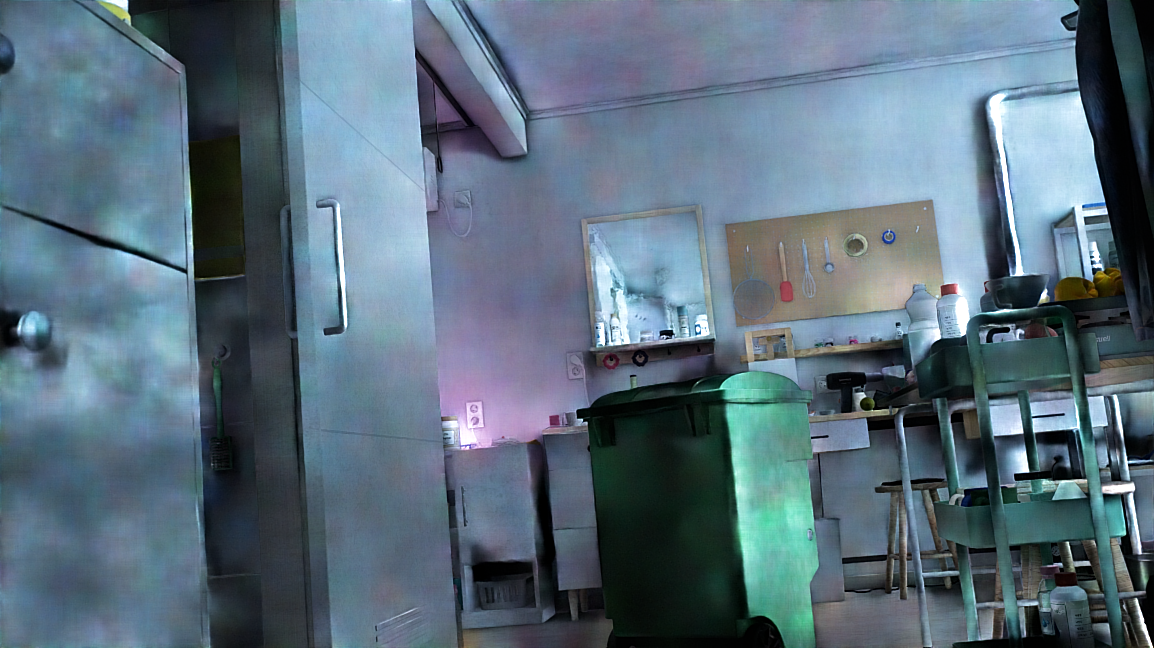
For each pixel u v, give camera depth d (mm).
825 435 4351
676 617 2965
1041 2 4581
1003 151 4954
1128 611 2471
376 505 2430
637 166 5257
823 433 4385
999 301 2162
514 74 4850
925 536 4859
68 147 1053
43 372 977
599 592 5032
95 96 1110
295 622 2178
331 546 2142
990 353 2056
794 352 4929
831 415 4387
